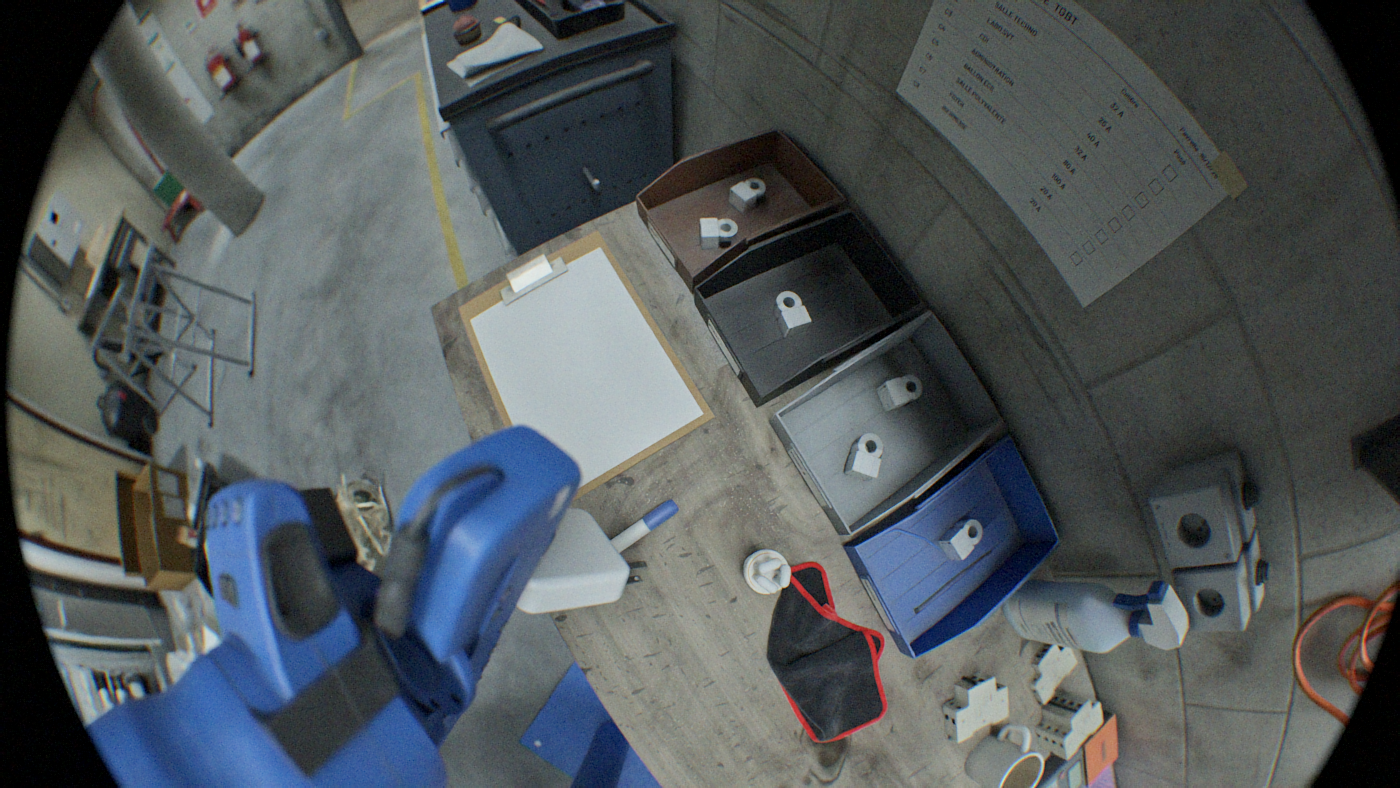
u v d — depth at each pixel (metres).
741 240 0.515
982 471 0.518
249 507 0.066
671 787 0.387
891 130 0.422
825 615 0.437
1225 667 0.175
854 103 0.445
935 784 0.389
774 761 0.404
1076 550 0.423
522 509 0.128
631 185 0.984
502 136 0.664
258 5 0.904
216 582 0.066
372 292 1.419
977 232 0.395
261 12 0.982
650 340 0.546
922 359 0.561
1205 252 0.168
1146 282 0.235
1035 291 0.360
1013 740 0.405
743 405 0.531
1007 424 0.482
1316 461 0.088
